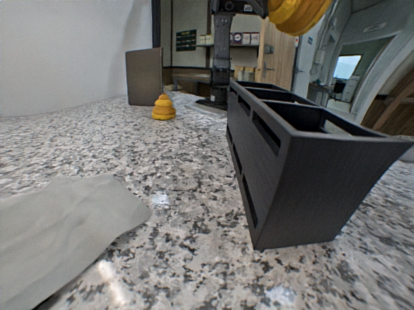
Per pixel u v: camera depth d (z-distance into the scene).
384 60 4.048
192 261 0.174
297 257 0.173
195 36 2.899
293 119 0.215
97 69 0.807
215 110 0.627
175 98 0.848
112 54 0.828
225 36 0.533
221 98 0.648
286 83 2.014
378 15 3.959
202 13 2.600
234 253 0.184
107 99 0.889
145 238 0.197
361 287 0.147
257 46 2.056
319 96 5.081
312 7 0.176
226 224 0.222
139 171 0.317
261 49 1.352
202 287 0.148
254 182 0.200
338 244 0.183
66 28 0.652
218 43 0.543
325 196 0.143
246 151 0.241
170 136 0.453
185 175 0.312
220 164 0.346
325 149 0.119
